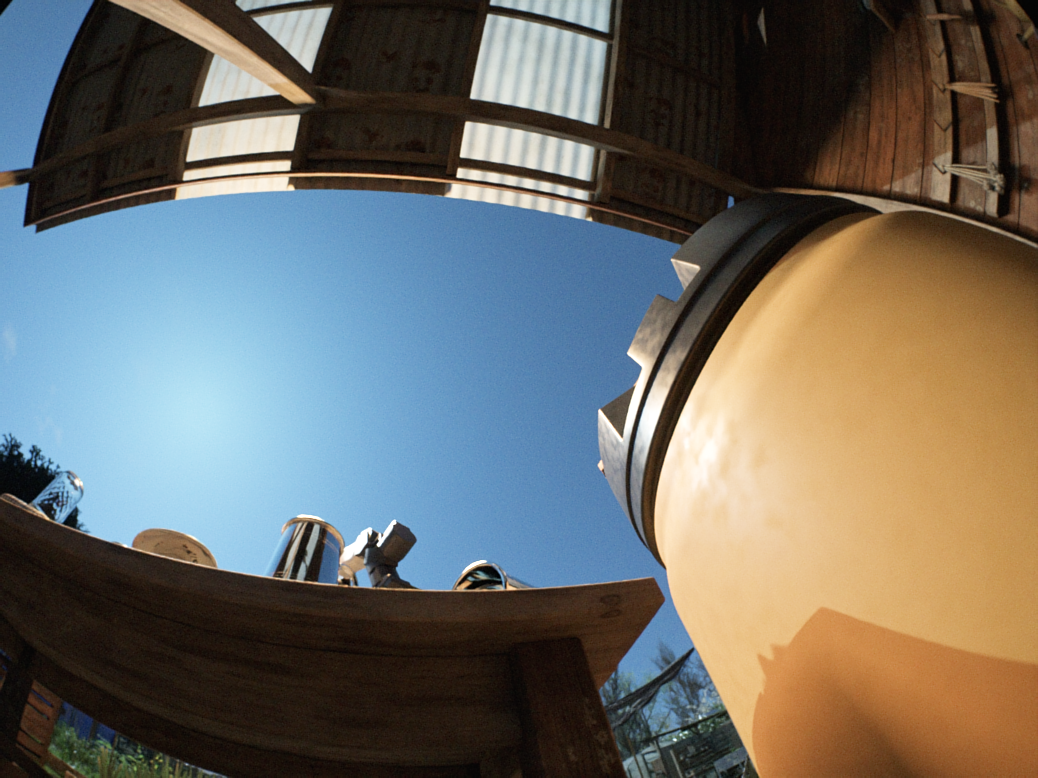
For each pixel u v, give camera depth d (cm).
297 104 92.2
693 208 161.6
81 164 85.0
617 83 124.5
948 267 19.8
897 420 21.5
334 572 40.2
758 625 31.0
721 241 52.2
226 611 25.1
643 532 68.0
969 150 39.6
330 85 114.0
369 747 22.7
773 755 24.4
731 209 56.8
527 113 115.6
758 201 53.8
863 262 29.2
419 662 30.2
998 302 14.0
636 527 74.7
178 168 101.9
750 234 48.9
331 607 27.0
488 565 41.8
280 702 22.8
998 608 8.4
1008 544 9.4
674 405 54.6
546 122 118.2
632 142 125.3
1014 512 9.6
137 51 68.3
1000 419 12.5
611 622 33.1
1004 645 6.5
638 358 61.7
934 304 20.3
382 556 67.7
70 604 19.1
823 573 24.7
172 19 22.8
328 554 40.9
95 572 21.1
